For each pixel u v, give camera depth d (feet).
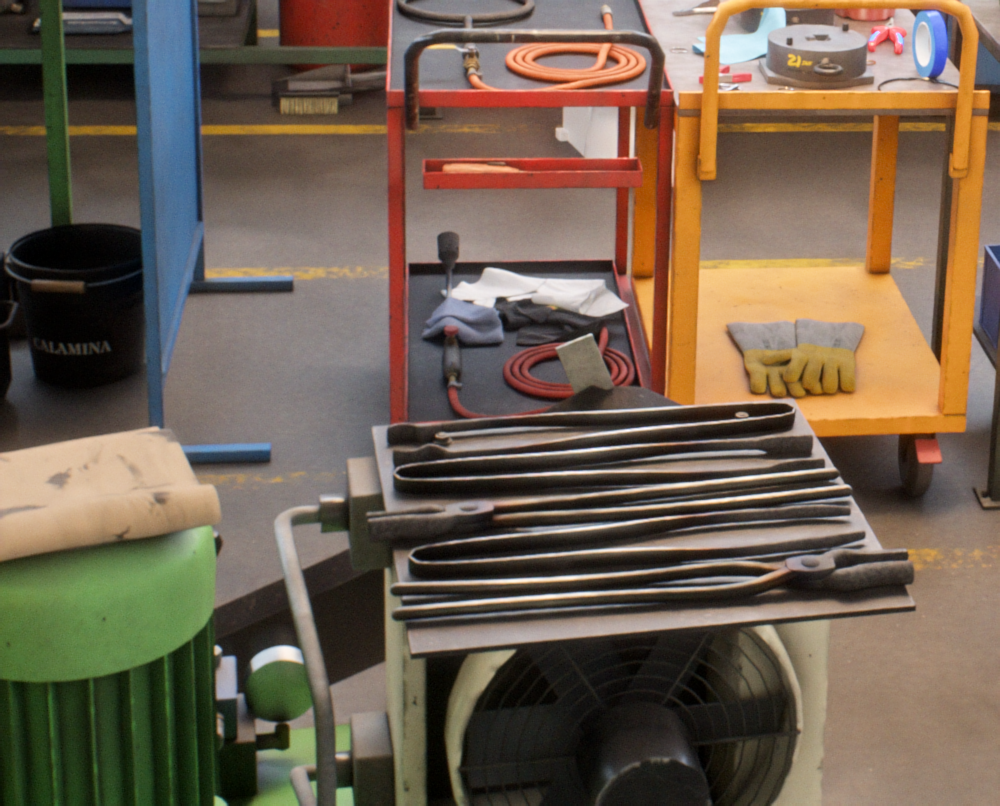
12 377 14.913
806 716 6.868
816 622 6.780
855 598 6.102
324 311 16.291
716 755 7.094
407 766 6.534
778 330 14.527
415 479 6.516
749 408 7.158
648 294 15.151
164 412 13.813
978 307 15.323
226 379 15.081
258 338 15.760
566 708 6.461
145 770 6.040
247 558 12.800
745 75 13.284
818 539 6.331
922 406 13.683
